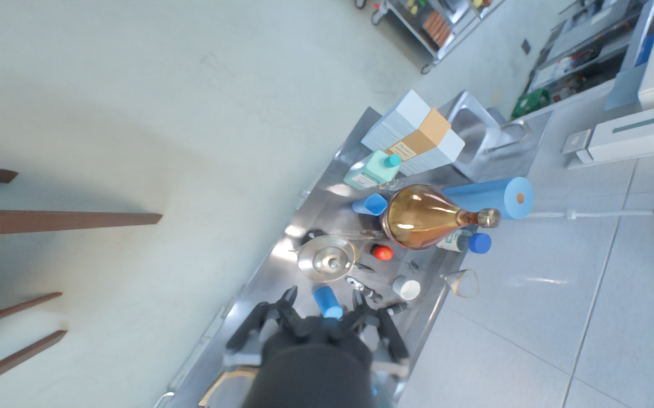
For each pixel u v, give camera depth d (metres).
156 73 0.954
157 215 0.950
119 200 0.927
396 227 0.420
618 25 1.750
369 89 1.461
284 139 1.226
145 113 0.946
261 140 1.171
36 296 0.837
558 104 0.657
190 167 1.034
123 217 0.752
